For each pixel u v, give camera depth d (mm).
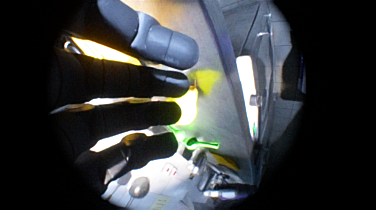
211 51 149
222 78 174
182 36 61
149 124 102
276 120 1361
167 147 97
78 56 53
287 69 860
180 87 88
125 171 82
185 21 137
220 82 183
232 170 723
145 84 85
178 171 1099
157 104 104
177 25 148
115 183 670
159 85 86
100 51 198
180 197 1172
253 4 635
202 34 138
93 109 75
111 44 51
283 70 891
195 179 1342
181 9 128
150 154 94
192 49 62
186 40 61
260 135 642
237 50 363
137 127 98
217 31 133
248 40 375
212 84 197
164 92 90
